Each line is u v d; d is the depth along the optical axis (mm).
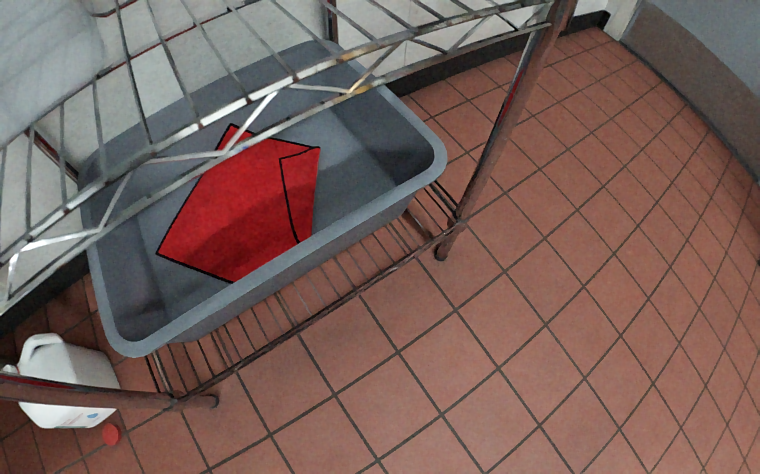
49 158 428
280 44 601
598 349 647
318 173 610
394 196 429
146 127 141
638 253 746
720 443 519
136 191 565
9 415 544
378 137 576
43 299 659
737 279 708
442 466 562
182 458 555
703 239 765
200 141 584
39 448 523
